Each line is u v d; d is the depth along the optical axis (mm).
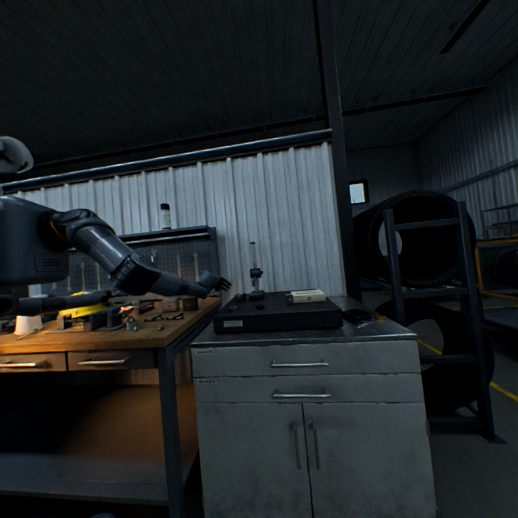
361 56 2768
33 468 837
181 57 2565
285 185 1315
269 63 2748
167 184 1429
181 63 2646
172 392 703
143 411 1111
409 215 1357
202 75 2842
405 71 3088
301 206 1306
